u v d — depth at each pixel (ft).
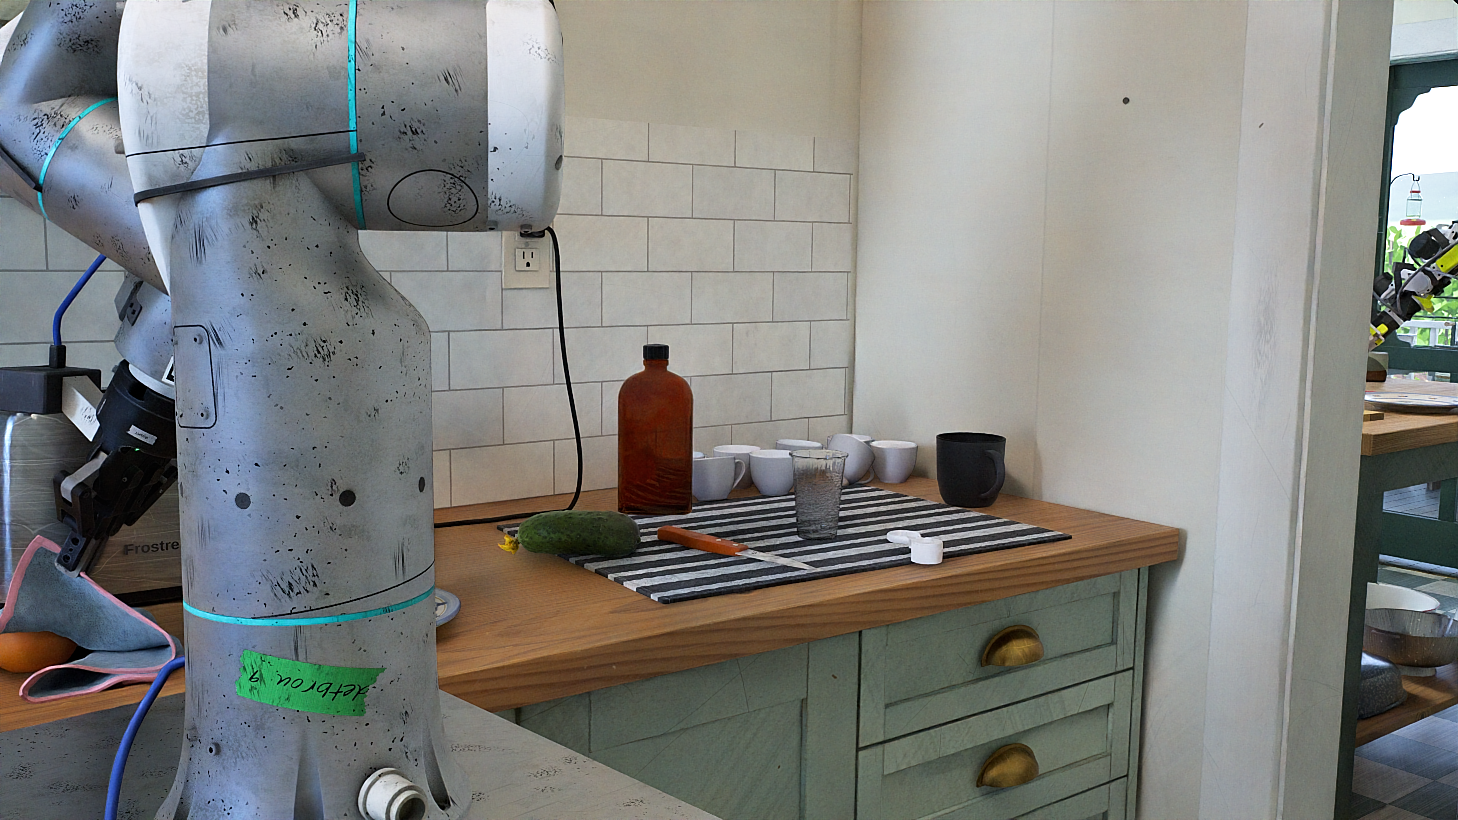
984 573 4.615
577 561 4.560
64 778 2.387
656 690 3.953
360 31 1.965
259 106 1.926
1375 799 9.935
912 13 6.398
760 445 6.534
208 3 1.943
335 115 1.950
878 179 6.663
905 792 4.720
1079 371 5.743
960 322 6.281
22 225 4.447
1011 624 4.982
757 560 4.611
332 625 2.041
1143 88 5.392
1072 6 5.645
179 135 1.920
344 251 2.069
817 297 6.658
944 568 4.587
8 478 3.746
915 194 6.463
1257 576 5.063
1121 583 5.340
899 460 6.206
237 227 1.942
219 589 2.031
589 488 5.947
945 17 6.229
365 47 1.958
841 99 6.652
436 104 1.975
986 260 6.126
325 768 2.055
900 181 6.539
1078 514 5.576
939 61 6.278
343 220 2.074
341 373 2.003
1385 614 11.145
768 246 6.429
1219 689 5.228
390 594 2.100
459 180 2.034
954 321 6.312
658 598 4.100
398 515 2.101
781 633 4.060
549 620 3.881
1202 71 5.173
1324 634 5.159
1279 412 4.946
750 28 6.256
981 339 6.183
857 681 4.473
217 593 2.034
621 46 5.834
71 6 2.707
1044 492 5.942
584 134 5.734
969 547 4.859
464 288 5.465
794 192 6.492
